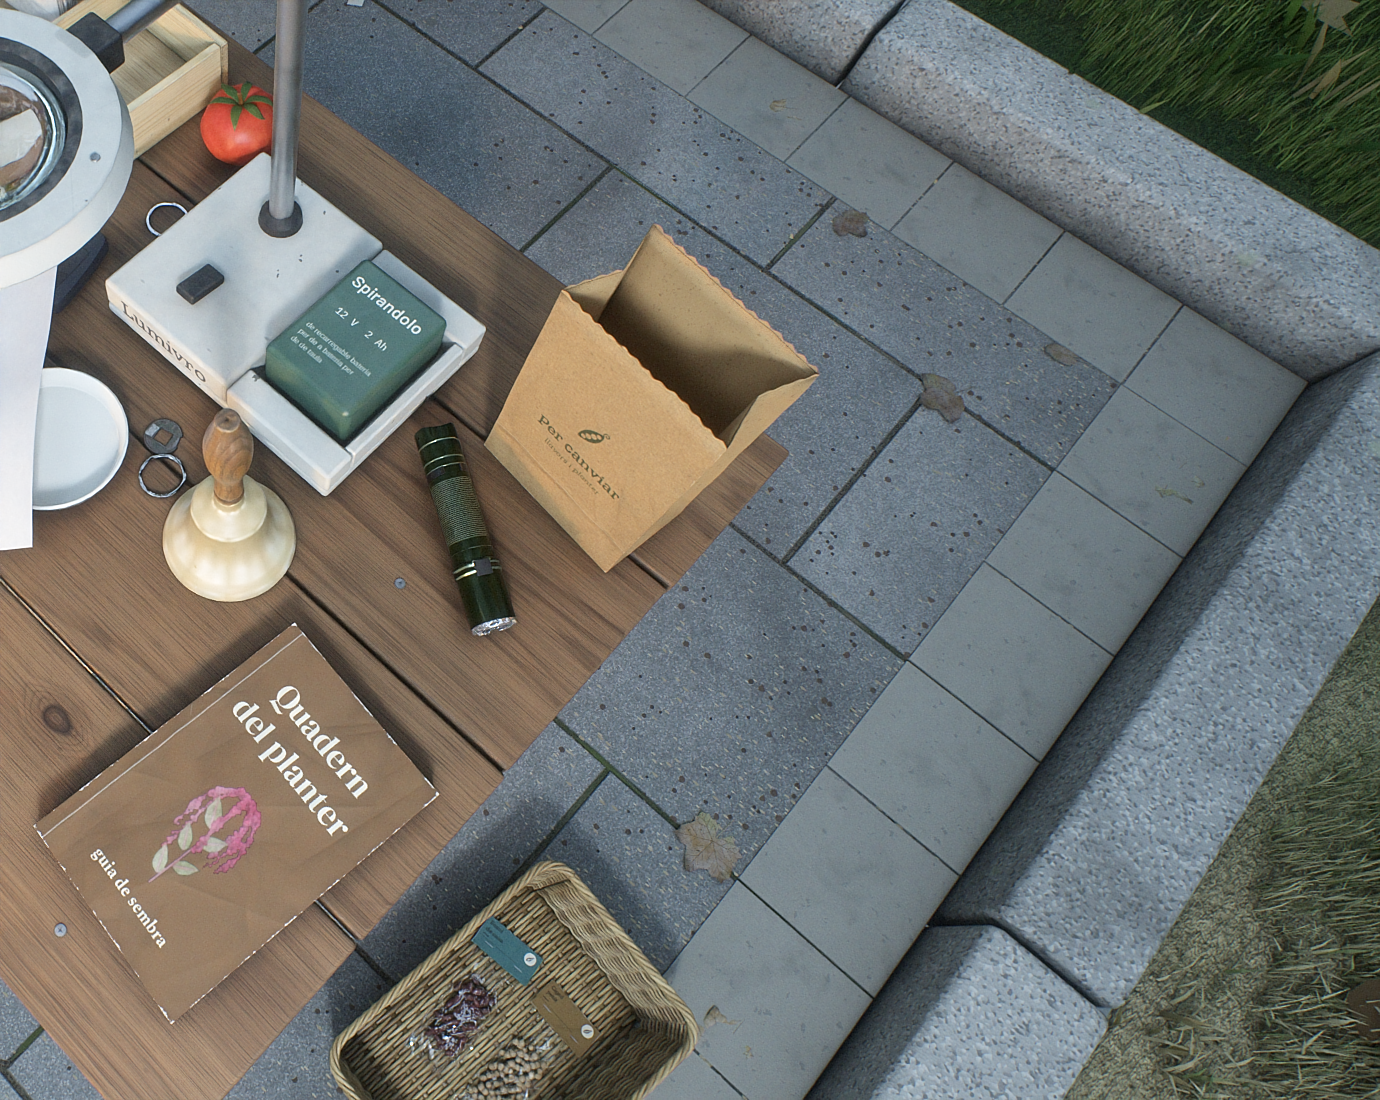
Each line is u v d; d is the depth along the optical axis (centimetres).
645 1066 114.7
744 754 135.8
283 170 62.5
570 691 60.1
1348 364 149.7
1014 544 145.8
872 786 134.0
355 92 177.0
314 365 61.7
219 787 56.7
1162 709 125.3
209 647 61.2
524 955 126.2
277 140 60.4
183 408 67.0
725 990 125.4
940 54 163.4
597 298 52.3
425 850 56.9
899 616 142.4
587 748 136.3
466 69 178.6
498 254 71.1
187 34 74.5
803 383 48.8
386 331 62.5
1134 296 160.4
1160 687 126.6
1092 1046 112.6
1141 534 146.2
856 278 162.4
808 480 150.0
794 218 166.6
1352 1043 110.0
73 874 55.1
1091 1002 116.5
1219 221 151.4
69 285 68.9
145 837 55.8
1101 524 146.8
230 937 53.9
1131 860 119.1
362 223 72.2
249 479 59.2
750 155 171.3
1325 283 147.4
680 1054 111.6
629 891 129.8
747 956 126.7
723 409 55.1
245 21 183.1
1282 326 152.4
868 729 136.6
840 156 170.8
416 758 58.8
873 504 148.5
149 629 61.7
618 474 55.5
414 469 65.3
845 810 132.9
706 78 177.1
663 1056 113.6
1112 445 151.3
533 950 126.9
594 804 133.7
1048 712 137.2
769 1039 123.4
